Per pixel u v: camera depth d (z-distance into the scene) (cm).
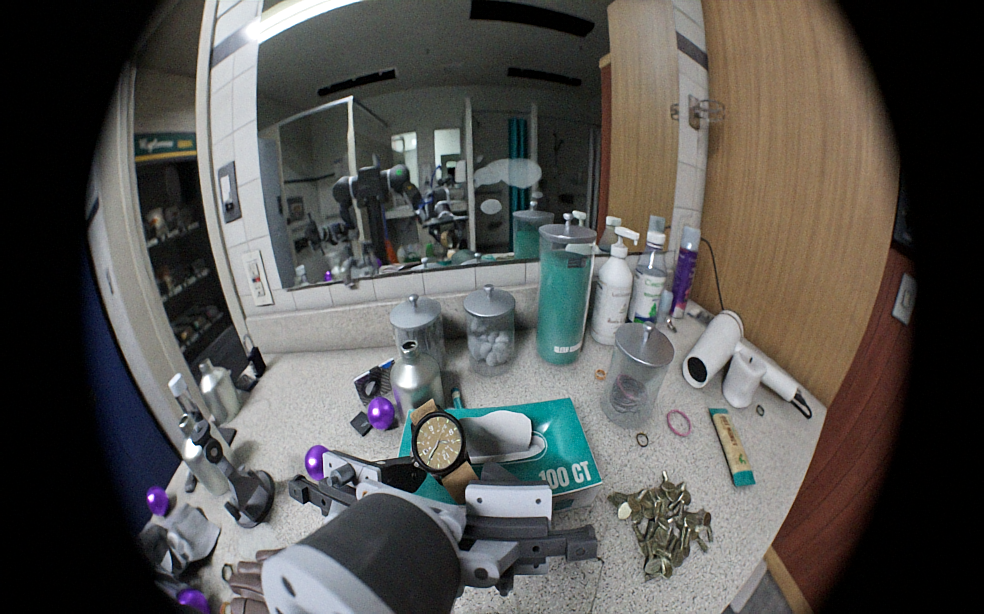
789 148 22.0
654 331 29.4
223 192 27.2
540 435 24.6
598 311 45.4
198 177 64.6
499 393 37.0
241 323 37.6
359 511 5.7
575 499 19.5
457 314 47.9
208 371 20.8
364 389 32.4
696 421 26.8
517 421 22.8
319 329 42.6
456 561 6.3
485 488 9.5
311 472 19.4
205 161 22.6
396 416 32.3
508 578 7.1
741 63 26.6
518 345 47.7
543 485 9.6
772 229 31.3
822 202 16.6
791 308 27.3
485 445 23.4
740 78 28.8
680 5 30.0
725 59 30.7
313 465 19.7
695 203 52.5
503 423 22.3
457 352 46.1
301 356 42.3
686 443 24.3
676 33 33.5
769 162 28.5
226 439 19.6
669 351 25.6
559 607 12.4
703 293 56.6
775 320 32.0
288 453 23.0
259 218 32.9
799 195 22.3
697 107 40.5
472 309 37.1
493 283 49.2
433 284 46.7
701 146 46.3
